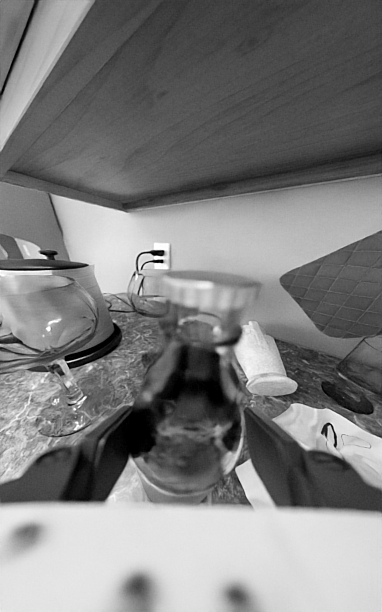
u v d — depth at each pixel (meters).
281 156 0.207
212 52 0.103
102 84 0.128
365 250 0.228
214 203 0.344
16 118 0.145
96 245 0.698
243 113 0.147
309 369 0.287
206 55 0.105
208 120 0.157
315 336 0.338
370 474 0.141
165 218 0.433
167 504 0.088
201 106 0.142
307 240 0.280
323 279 0.274
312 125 0.156
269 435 0.058
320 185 0.245
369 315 0.249
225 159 0.221
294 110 0.141
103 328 0.289
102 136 0.188
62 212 0.751
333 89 0.122
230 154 0.209
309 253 0.286
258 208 0.302
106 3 0.072
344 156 0.200
